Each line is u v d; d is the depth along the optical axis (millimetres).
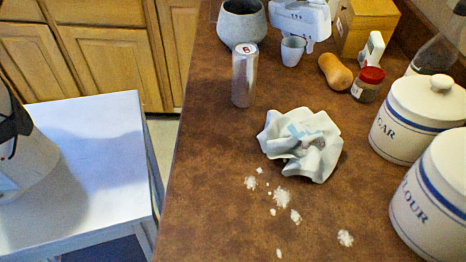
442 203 405
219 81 792
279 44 926
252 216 518
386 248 486
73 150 661
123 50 1574
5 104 521
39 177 604
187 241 487
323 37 720
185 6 1432
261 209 528
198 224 507
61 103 768
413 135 542
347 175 582
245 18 791
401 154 579
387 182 573
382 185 568
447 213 404
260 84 784
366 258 474
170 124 1977
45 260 1190
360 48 847
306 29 744
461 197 382
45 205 569
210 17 1047
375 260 473
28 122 567
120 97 788
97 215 554
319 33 712
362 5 813
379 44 739
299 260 469
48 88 1761
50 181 605
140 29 1495
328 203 539
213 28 993
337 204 538
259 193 550
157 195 1111
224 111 708
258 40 839
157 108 1855
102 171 622
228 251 476
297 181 570
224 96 748
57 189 592
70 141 679
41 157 602
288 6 769
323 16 697
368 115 703
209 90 764
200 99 739
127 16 1446
